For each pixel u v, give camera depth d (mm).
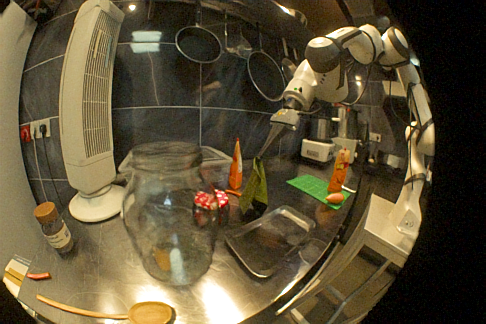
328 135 696
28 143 309
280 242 237
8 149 170
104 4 191
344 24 382
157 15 433
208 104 612
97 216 288
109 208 330
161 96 535
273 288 128
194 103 589
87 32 195
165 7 431
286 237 247
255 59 587
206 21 515
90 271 133
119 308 83
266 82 611
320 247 176
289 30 533
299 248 185
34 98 290
